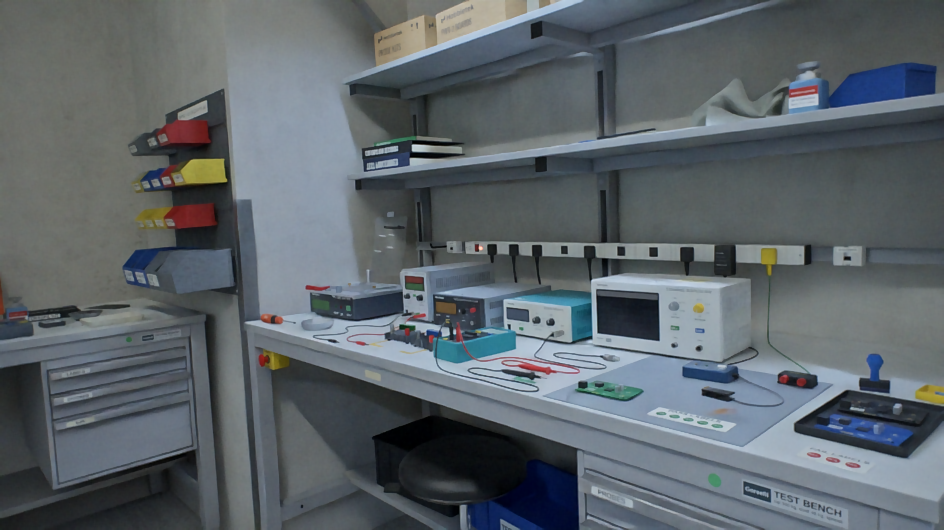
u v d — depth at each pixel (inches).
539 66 77.33
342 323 73.88
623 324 53.38
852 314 54.06
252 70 78.98
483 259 87.93
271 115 80.90
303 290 84.81
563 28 62.75
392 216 83.51
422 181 88.75
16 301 82.00
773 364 47.63
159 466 94.45
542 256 79.72
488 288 70.76
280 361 74.29
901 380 42.28
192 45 84.42
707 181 62.62
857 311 53.76
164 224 82.52
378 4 91.88
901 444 31.21
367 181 87.26
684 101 63.68
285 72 82.07
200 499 88.01
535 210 79.91
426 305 70.87
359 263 90.91
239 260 78.99
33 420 82.64
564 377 46.45
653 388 42.51
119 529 97.62
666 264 66.81
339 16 87.42
